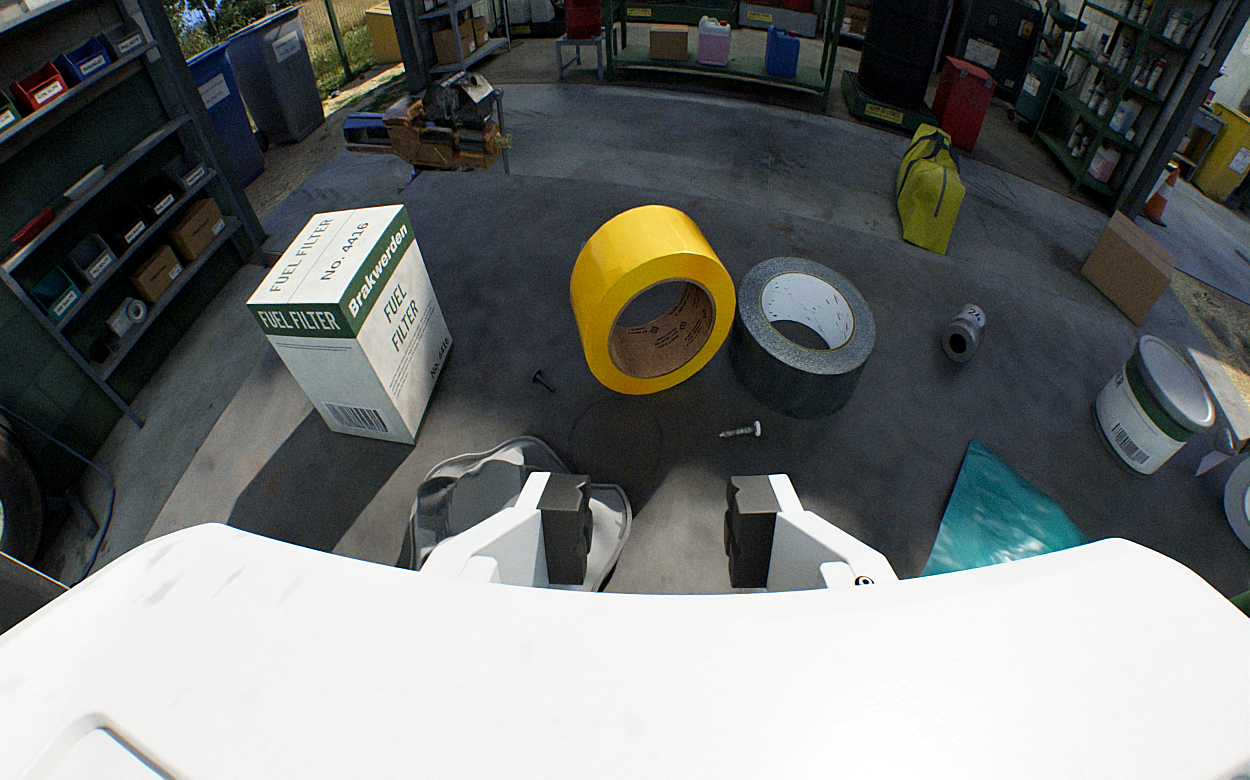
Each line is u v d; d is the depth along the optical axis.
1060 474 0.277
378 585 0.054
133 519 1.101
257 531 0.275
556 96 3.047
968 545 0.245
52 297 1.002
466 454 0.307
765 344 0.306
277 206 2.443
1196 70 1.375
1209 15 1.205
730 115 2.739
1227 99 2.610
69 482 1.140
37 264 0.935
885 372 0.351
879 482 0.292
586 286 0.285
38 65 0.772
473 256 0.461
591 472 0.308
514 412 0.340
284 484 0.301
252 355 1.595
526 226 0.489
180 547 0.053
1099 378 0.334
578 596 0.056
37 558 0.838
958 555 0.239
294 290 0.235
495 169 2.369
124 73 1.119
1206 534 0.216
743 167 2.284
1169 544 0.221
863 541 0.267
